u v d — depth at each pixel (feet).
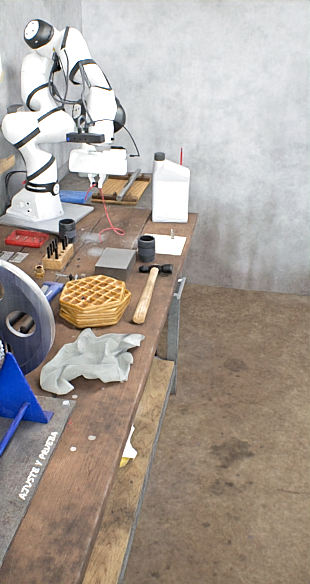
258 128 9.989
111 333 4.739
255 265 11.275
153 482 7.138
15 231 6.704
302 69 9.399
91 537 3.133
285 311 10.847
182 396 8.608
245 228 10.937
